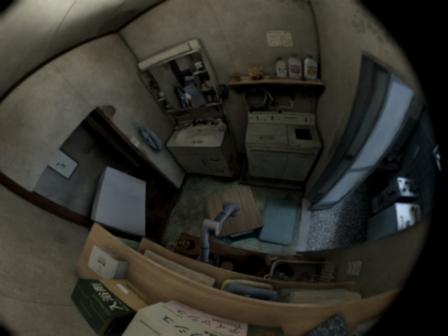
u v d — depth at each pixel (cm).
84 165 196.8
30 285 10.7
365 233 70.4
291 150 110.3
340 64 34.2
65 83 69.7
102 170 227.5
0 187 35.5
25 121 51.2
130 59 114.4
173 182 210.6
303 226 125.4
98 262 27.7
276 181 164.4
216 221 59.1
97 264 27.4
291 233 127.5
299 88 93.3
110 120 114.3
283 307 12.3
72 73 71.3
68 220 86.4
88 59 77.6
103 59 89.6
